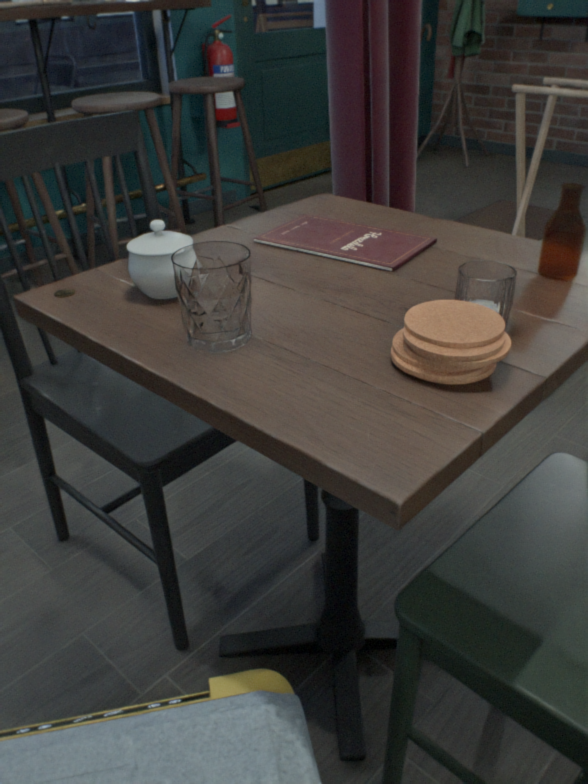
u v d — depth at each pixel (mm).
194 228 3465
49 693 1201
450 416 603
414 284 863
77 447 1848
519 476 1688
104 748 620
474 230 1039
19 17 2365
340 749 1074
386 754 951
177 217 2645
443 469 543
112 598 1388
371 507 531
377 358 699
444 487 558
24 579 1438
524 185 2422
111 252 1357
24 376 1268
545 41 4215
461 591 800
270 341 738
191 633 1308
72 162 1263
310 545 1504
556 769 1057
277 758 610
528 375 661
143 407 1169
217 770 600
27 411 1314
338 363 692
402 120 2725
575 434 1833
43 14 2422
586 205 3635
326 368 684
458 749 1092
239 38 3487
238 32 3469
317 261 942
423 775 1058
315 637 1232
